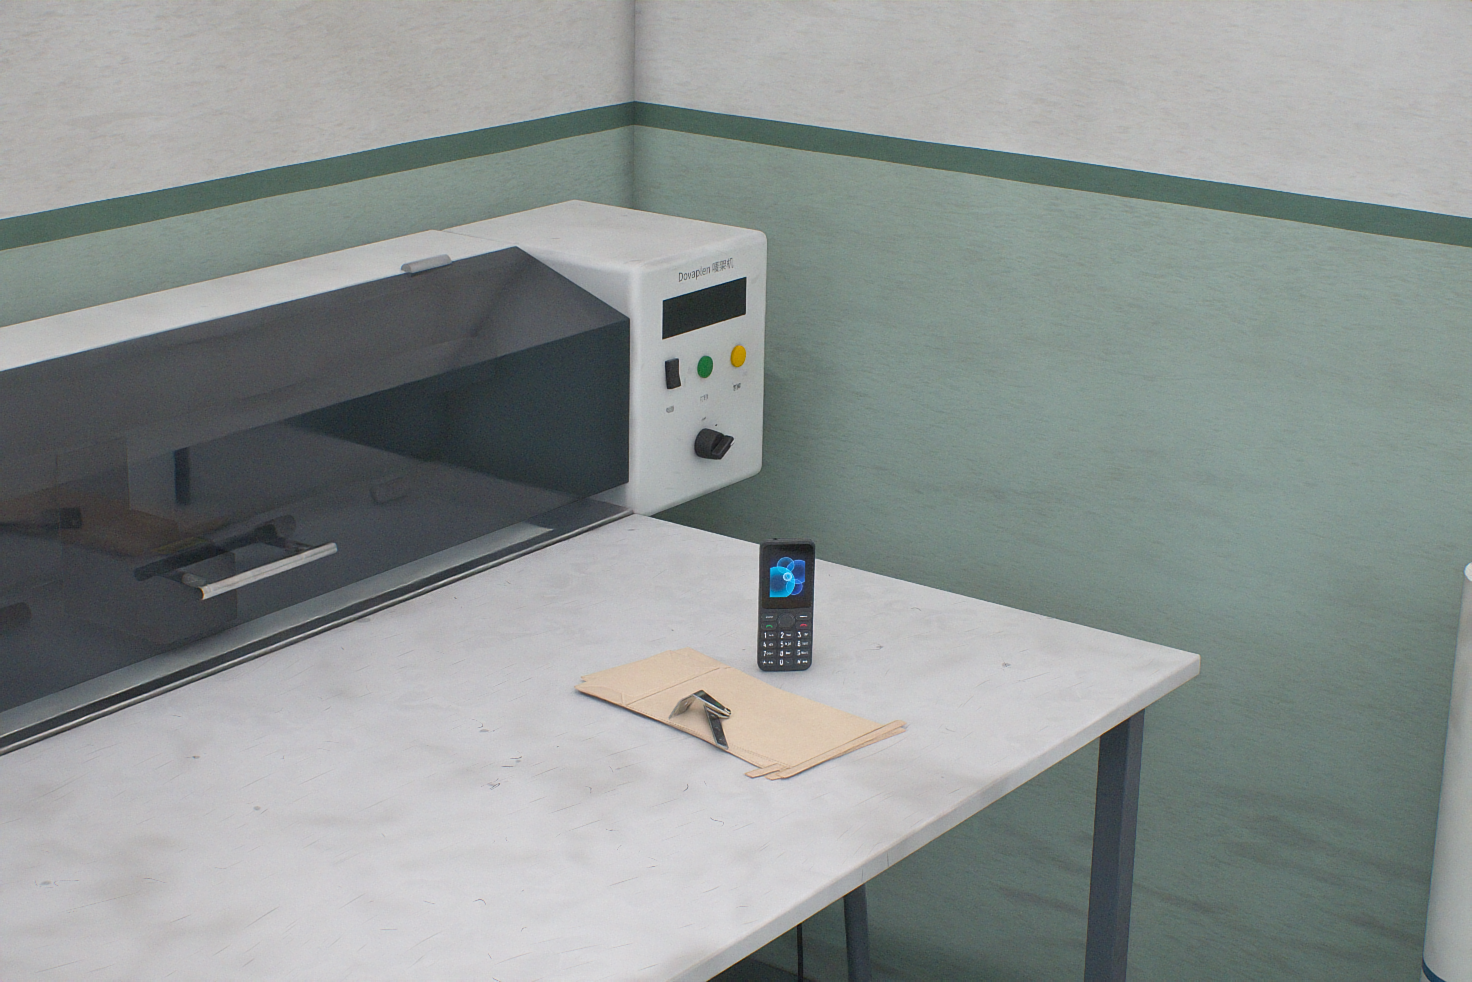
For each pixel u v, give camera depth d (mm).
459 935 1855
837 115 3046
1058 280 2923
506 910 1894
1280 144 2729
